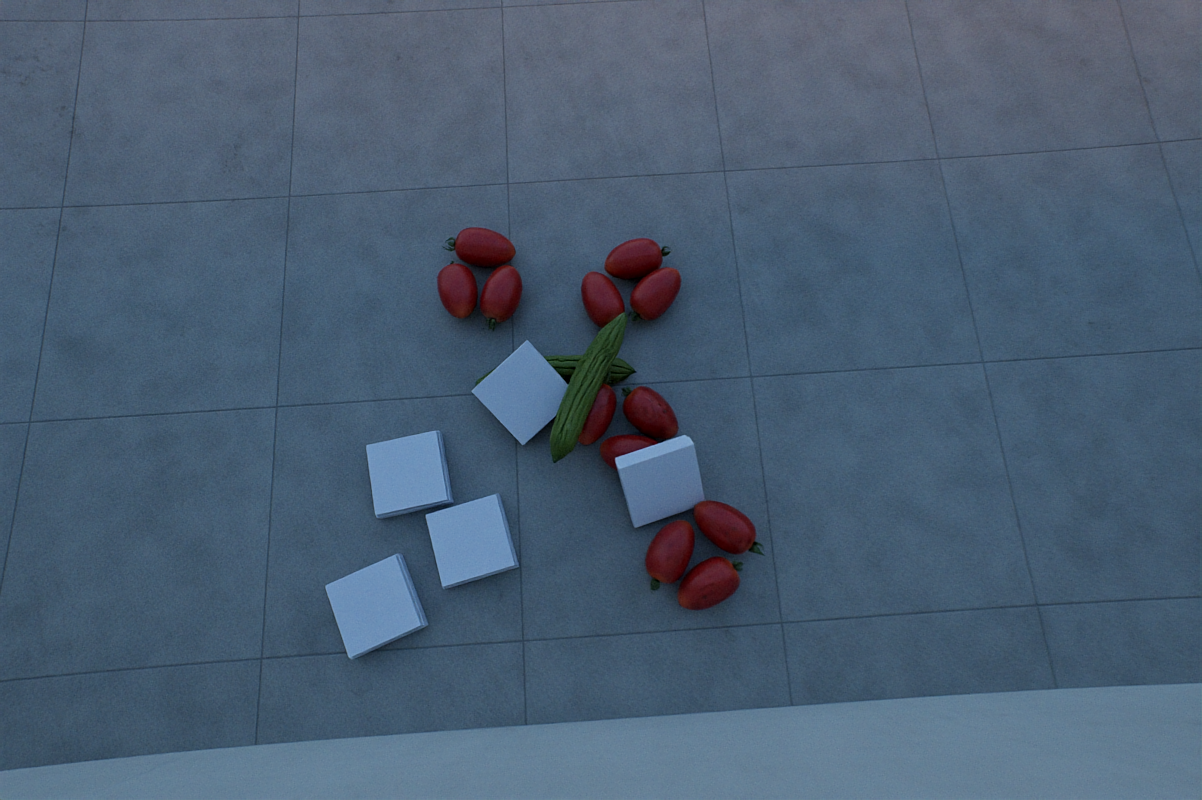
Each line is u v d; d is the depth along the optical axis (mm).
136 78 951
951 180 910
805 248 884
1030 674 751
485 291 821
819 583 776
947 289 869
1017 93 944
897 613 767
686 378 839
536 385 783
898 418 826
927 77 952
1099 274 874
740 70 955
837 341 851
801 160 918
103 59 958
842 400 831
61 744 735
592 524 793
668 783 486
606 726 702
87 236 889
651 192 905
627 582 777
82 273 876
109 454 815
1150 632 763
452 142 926
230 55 962
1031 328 855
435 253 883
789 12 980
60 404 831
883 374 840
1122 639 761
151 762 692
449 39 969
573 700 744
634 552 785
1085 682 749
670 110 938
